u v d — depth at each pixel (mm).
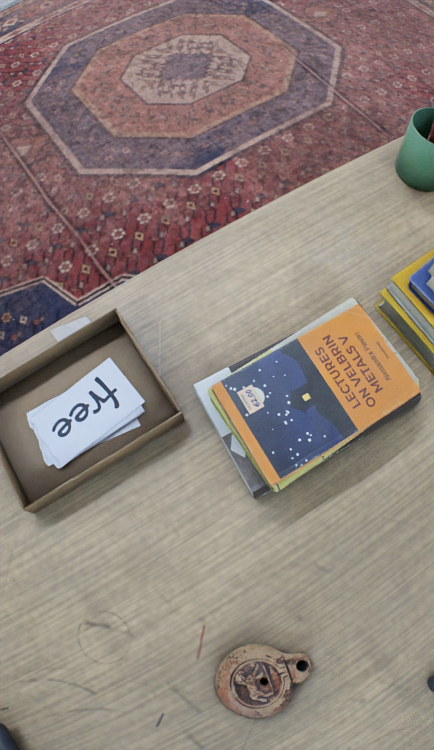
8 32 2025
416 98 1774
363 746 439
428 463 555
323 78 1810
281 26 1950
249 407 523
